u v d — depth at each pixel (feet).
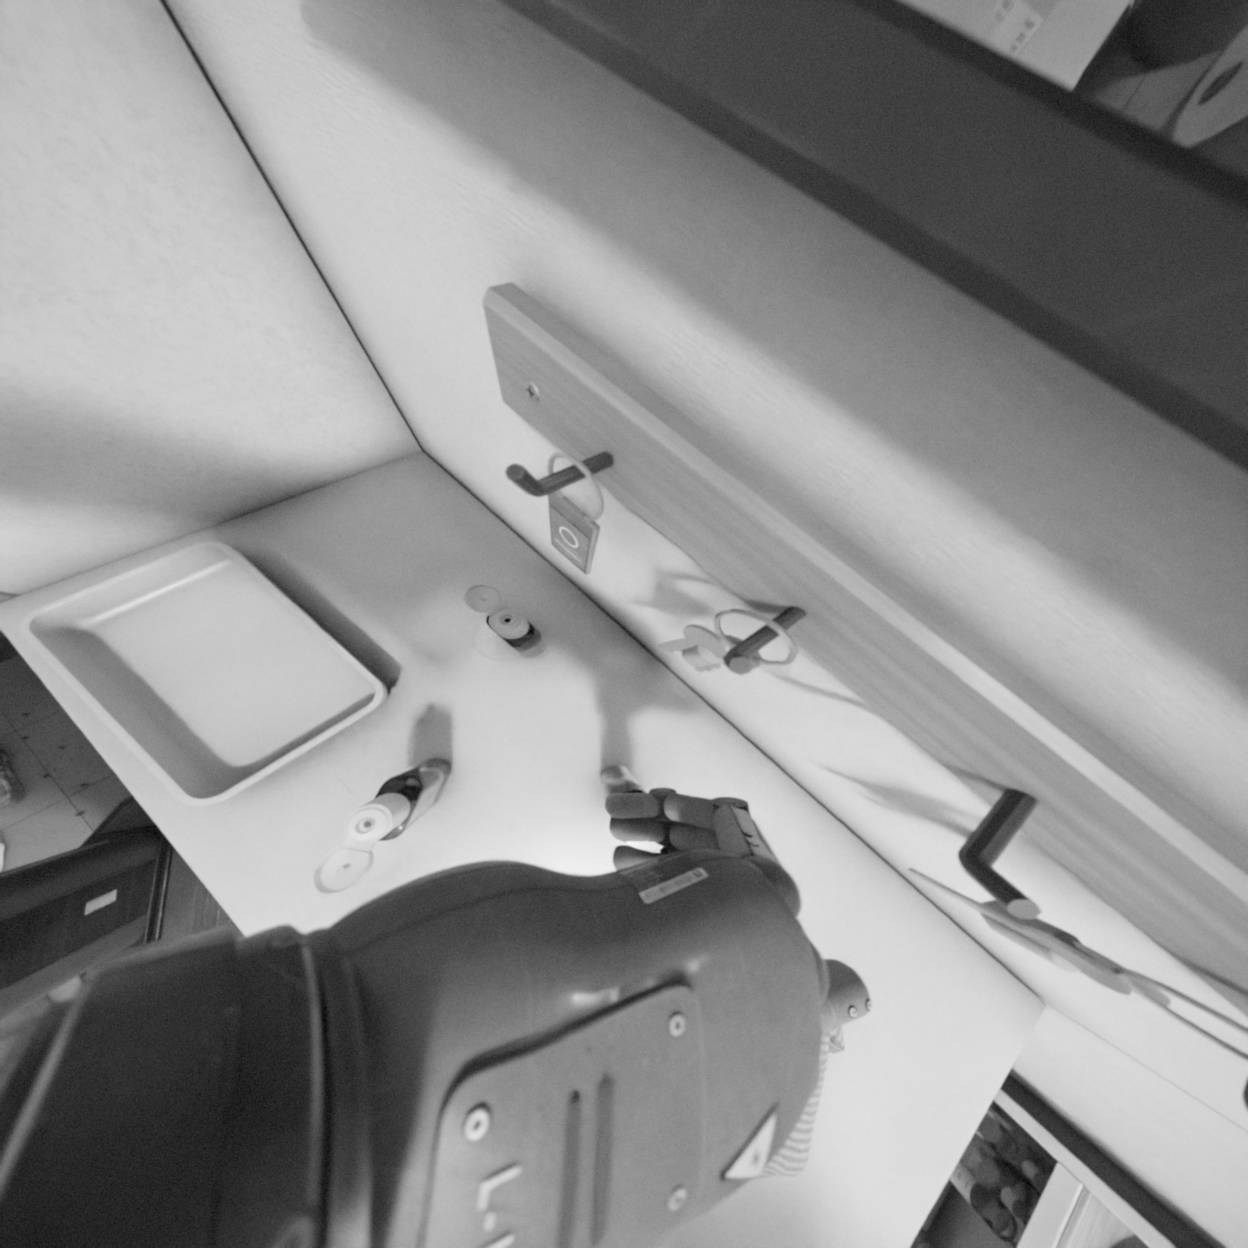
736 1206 0.628
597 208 0.232
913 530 0.243
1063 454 0.169
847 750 0.568
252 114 0.420
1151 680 0.211
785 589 0.315
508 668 0.883
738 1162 0.173
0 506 0.648
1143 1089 0.790
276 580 0.877
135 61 0.392
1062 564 0.200
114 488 0.721
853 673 0.336
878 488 0.239
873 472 0.234
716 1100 0.173
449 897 0.188
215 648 0.803
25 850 2.769
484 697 0.853
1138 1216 1.744
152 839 2.202
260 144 0.456
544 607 0.949
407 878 0.718
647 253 0.231
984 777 0.315
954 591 0.255
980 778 0.320
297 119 0.372
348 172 0.377
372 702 0.743
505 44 0.202
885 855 0.843
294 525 0.929
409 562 0.939
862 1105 0.698
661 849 0.506
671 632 0.735
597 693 0.893
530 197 0.258
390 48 0.249
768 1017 0.199
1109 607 0.199
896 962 0.787
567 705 0.873
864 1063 0.720
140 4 0.370
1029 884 0.481
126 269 0.504
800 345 0.210
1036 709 0.241
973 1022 0.770
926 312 0.166
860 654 0.309
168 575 0.806
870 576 0.259
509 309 0.305
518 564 0.980
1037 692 0.246
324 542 0.925
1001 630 0.252
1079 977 0.590
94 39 0.372
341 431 0.879
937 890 0.767
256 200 0.515
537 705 0.864
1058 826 0.295
